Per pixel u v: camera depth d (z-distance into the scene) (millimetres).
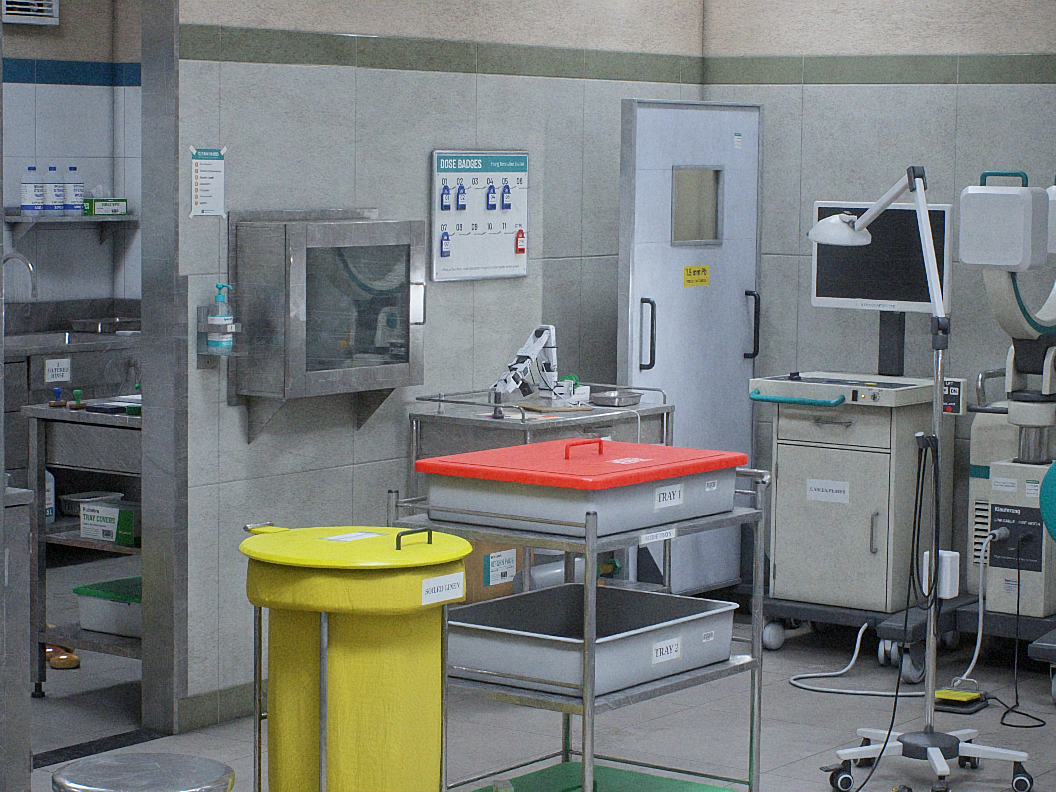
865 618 8616
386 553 5200
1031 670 8627
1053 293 8519
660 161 8822
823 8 9251
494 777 7076
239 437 7672
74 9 11074
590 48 8979
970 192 8097
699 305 9077
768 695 8181
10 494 6218
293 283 7499
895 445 8589
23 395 10148
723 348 9222
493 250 8578
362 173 8041
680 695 8164
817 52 9277
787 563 8856
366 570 5164
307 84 7809
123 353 10564
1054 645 7973
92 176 11214
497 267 8602
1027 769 7245
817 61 9272
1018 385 8406
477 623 5995
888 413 8596
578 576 8303
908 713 7946
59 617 9350
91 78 11171
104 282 11313
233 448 7654
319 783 5202
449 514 5761
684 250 8978
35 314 10981
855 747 7485
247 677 7769
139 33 11179
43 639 7971
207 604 7608
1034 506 8302
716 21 9510
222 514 7635
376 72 8063
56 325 11081
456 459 5814
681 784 6132
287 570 5195
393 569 5176
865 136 9182
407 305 7939
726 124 9141
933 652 7009
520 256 8700
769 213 9429
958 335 9025
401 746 5253
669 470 5730
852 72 9194
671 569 9045
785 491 8842
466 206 8447
